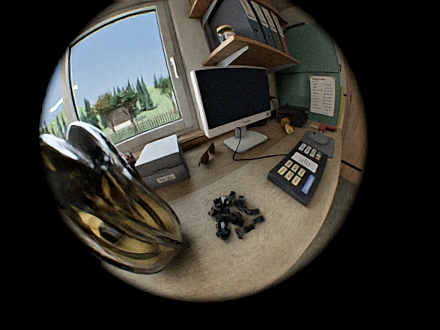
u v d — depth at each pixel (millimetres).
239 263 88
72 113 269
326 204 97
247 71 368
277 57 360
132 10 189
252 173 305
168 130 566
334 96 280
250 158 378
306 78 442
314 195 140
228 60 390
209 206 237
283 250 77
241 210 184
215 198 257
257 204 202
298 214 128
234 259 99
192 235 167
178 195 292
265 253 89
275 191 215
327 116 386
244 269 73
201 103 358
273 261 66
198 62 471
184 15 316
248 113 440
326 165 185
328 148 231
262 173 290
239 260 94
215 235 159
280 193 202
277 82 714
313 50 261
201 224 191
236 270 75
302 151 265
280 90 724
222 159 422
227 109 398
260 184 255
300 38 286
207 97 355
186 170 346
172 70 465
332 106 321
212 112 381
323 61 241
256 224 157
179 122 577
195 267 93
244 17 193
